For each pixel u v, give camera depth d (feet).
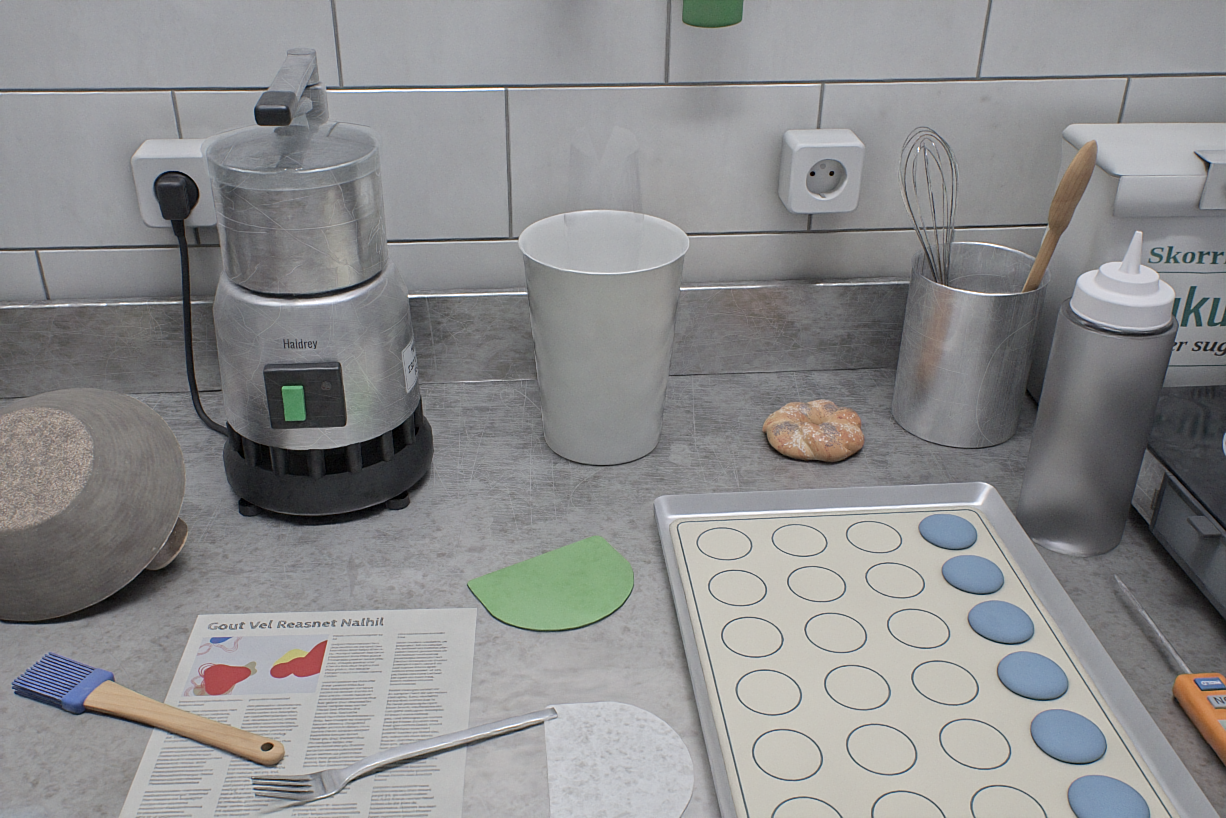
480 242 3.909
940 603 3.061
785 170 3.805
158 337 3.904
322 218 3.019
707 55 3.680
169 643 2.920
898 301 4.088
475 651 2.903
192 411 3.901
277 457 3.273
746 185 3.897
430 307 3.939
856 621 2.994
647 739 2.648
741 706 2.731
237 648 2.902
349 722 2.691
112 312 3.848
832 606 3.045
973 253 3.844
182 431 3.791
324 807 2.481
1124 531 3.372
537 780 2.551
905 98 3.805
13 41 3.483
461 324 3.979
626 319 3.356
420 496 3.484
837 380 4.134
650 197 3.887
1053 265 3.791
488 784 2.541
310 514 3.327
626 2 3.583
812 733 2.660
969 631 2.968
